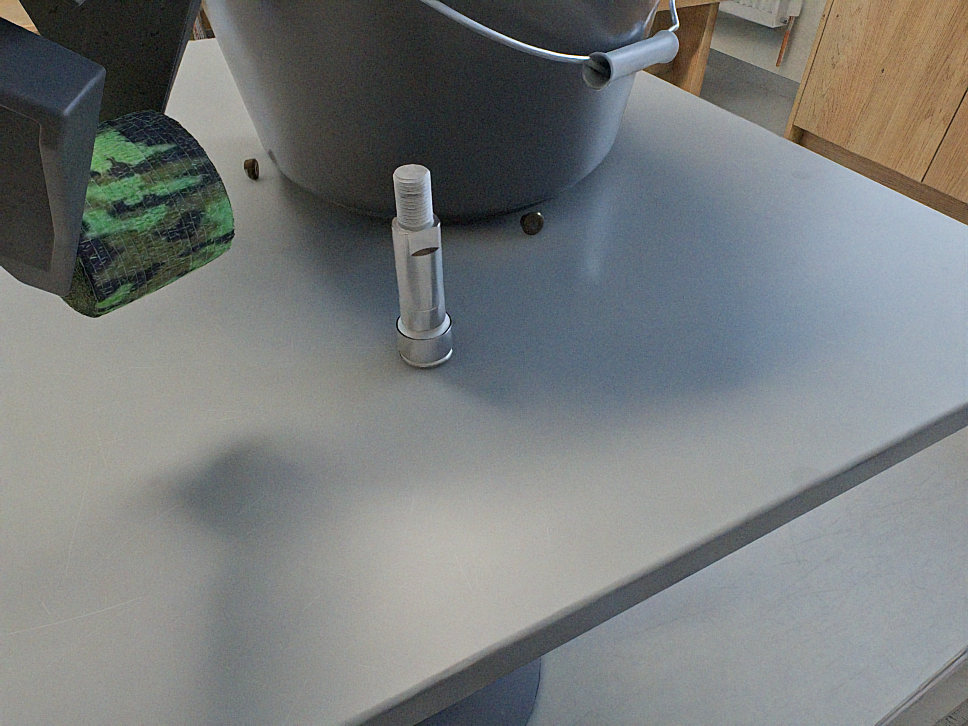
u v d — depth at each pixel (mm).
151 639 199
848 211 397
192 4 192
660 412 270
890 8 1621
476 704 864
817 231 379
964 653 396
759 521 238
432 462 251
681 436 261
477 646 197
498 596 209
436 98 309
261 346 302
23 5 190
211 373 289
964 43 1501
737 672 907
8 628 202
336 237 375
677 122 501
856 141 1809
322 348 301
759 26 2563
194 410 272
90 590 211
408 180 234
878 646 934
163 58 202
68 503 237
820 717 864
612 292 334
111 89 208
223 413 270
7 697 187
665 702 878
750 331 310
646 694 886
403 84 303
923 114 1629
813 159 451
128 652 196
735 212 396
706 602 985
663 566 220
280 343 304
